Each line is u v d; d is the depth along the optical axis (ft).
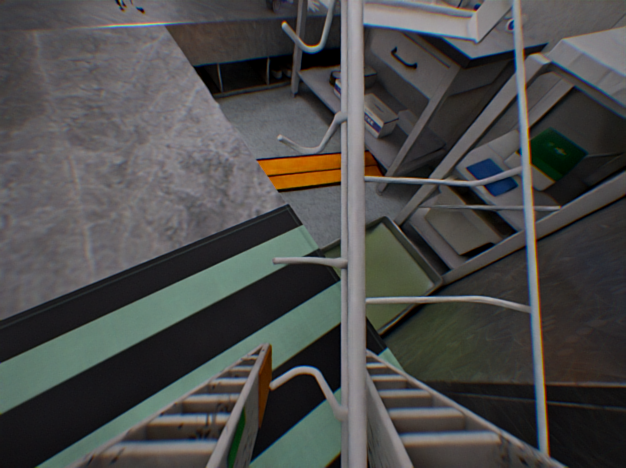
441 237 4.270
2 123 0.785
